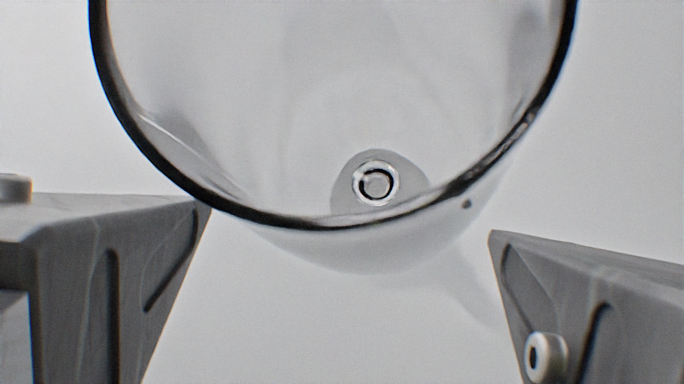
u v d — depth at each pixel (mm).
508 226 265
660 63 268
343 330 266
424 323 263
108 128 293
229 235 278
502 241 93
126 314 63
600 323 59
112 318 61
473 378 257
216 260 277
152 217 69
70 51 301
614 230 260
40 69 302
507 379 256
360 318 266
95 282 56
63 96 298
